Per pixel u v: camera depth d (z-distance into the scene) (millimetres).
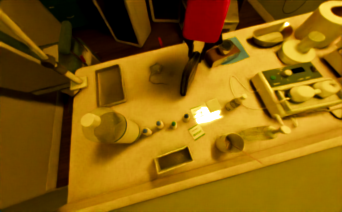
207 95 467
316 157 260
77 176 391
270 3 1706
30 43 319
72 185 382
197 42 571
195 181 280
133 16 1367
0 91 966
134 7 1332
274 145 388
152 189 280
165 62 539
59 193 826
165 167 362
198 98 465
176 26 1918
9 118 978
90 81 527
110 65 553
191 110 447
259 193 184
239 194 196
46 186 1111
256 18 1870
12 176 909
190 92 477
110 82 514
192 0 259
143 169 386
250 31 575
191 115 442
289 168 242
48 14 1667
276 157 288
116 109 470
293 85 377
